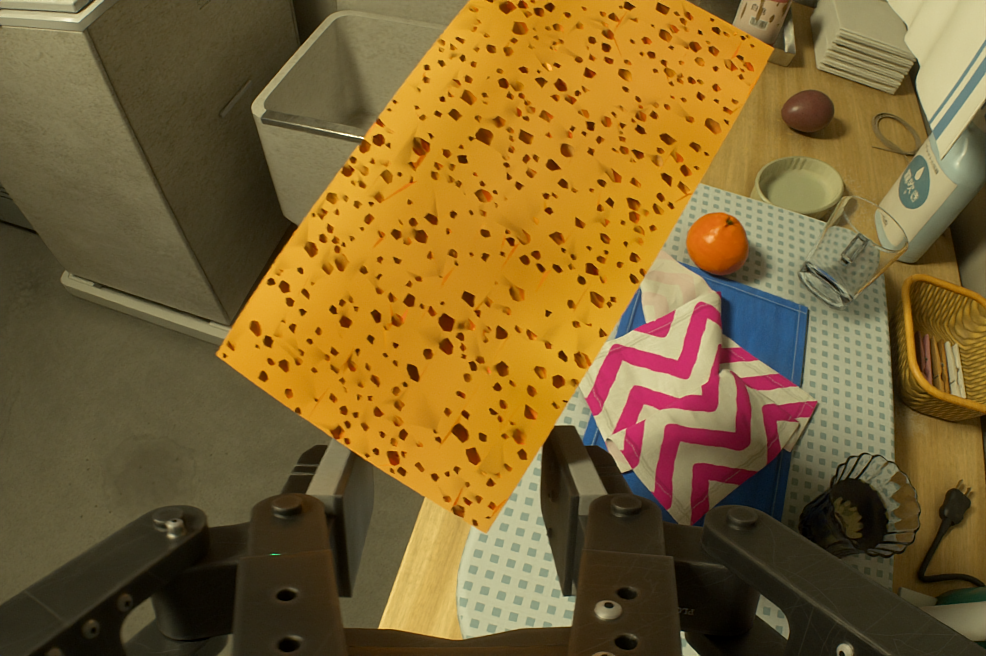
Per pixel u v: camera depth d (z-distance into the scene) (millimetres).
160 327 1538
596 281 120
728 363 514
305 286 123
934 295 608
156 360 1488
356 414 119
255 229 1446
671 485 455
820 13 927
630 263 120
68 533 1238
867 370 525
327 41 1266
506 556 426
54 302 1557
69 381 1437
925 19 425
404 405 118
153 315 1489
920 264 687
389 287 122
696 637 97
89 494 1292
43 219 1280
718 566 91
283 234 1600
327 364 120
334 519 104
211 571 88
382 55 1348
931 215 611
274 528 91
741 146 769
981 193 684
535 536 435
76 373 1450
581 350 118
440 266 122
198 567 87
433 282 122
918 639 64
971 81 344
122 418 1398
